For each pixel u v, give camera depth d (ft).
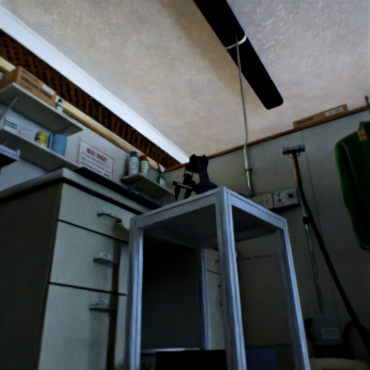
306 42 11.959
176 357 4.028
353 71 13.258
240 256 8.426
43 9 10.633
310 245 7.354
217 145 17.795
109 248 4.816
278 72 13.214
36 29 11.280
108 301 4.572
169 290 7.091
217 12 10.498
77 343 4.017
